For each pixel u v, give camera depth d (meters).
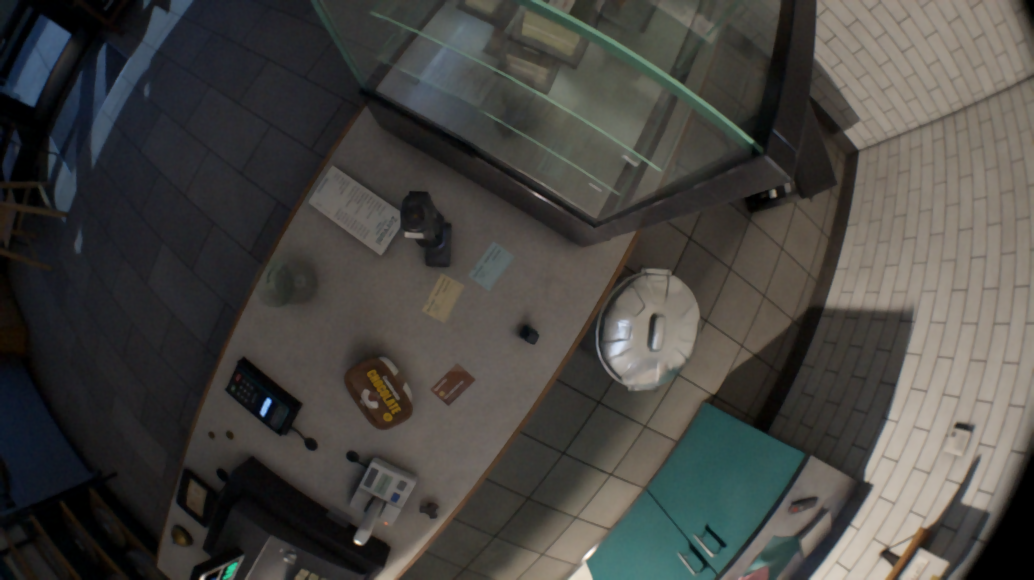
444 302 0.835
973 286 0.539
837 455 0.975
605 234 0.624
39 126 1.794
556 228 0.797
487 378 0.819
